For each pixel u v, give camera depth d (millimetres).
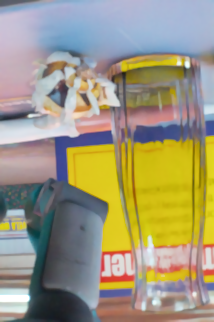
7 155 1030
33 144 924
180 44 367
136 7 289
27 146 928
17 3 277
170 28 330
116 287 737
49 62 358
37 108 367
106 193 752
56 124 392
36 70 370
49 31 320
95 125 569
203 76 470
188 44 368
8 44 339
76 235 146
